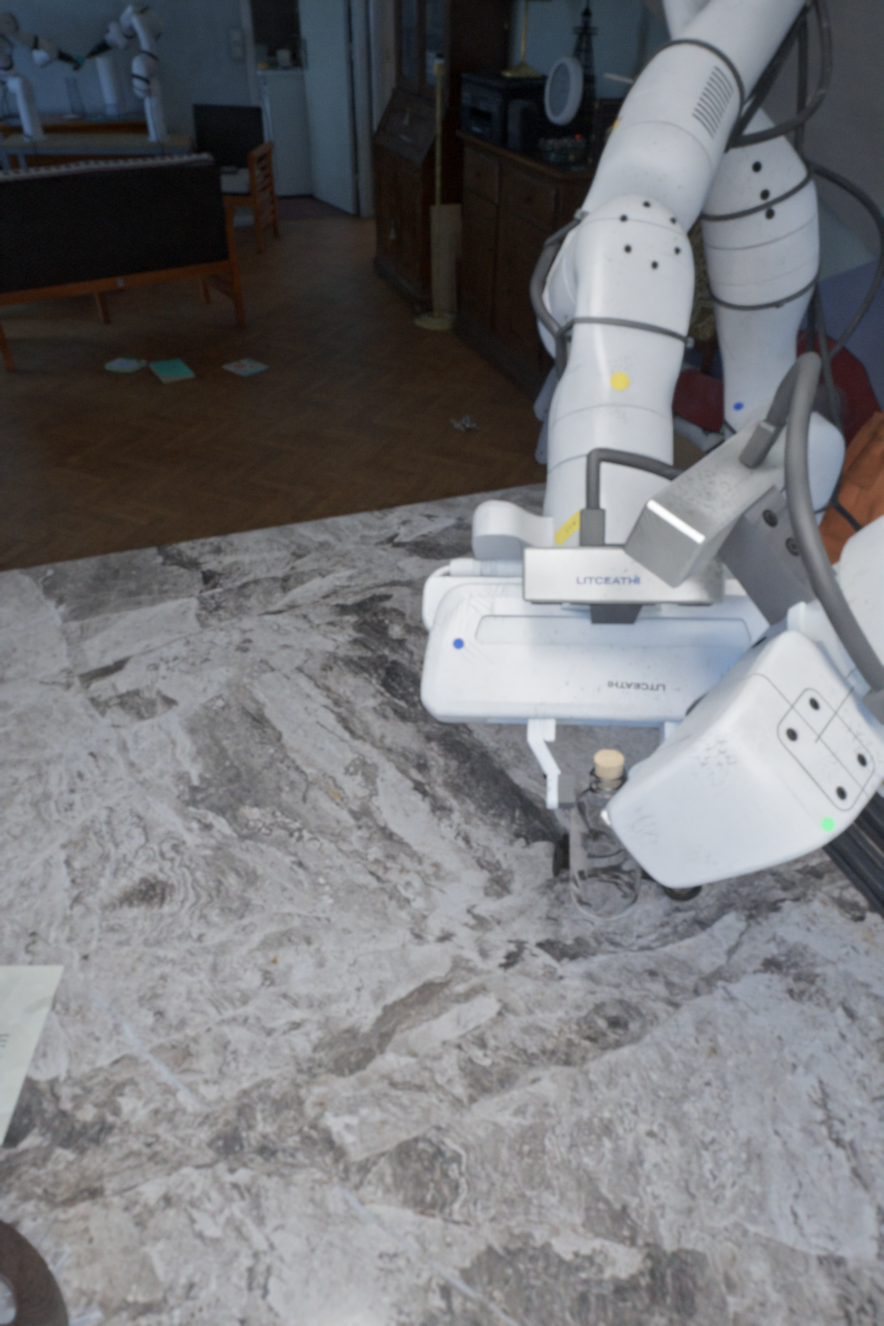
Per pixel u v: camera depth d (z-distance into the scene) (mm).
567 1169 630
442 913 796
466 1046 699
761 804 256
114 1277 571
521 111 3514
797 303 728
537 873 834
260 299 4977
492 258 4014
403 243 4881
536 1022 717
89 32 5315
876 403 2624
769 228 674
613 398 447
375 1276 576
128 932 772
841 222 2602
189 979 739
